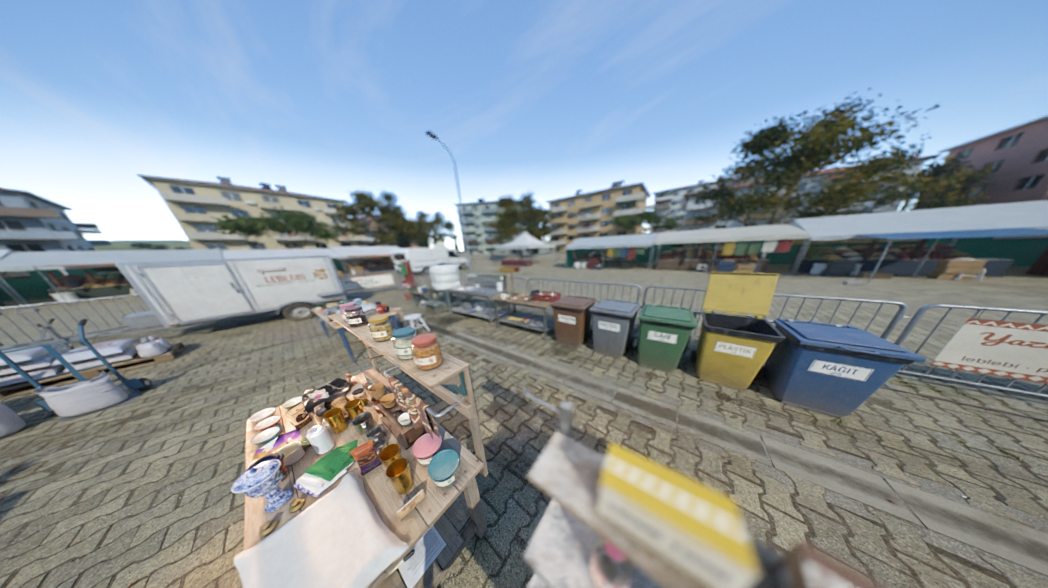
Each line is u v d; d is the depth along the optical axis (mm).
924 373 1979
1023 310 1619
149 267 3416
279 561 595
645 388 2106
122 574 982
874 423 1611
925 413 1685
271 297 4541
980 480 1218
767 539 1013
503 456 1470
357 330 1072
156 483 1383
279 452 909
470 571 948
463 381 725
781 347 1879
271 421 1142
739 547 219
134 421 1940
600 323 2650
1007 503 1110
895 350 1399
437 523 1005
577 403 1941
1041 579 865
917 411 1705
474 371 2526
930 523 1046
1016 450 1373
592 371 2429
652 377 2276
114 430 1843
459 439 1618
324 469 850
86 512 1236
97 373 2730
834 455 1388
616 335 2576
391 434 1039
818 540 1002
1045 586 848
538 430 1670
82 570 1001
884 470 1288
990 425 1560
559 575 398
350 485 782
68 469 1503
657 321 2172
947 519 1060
